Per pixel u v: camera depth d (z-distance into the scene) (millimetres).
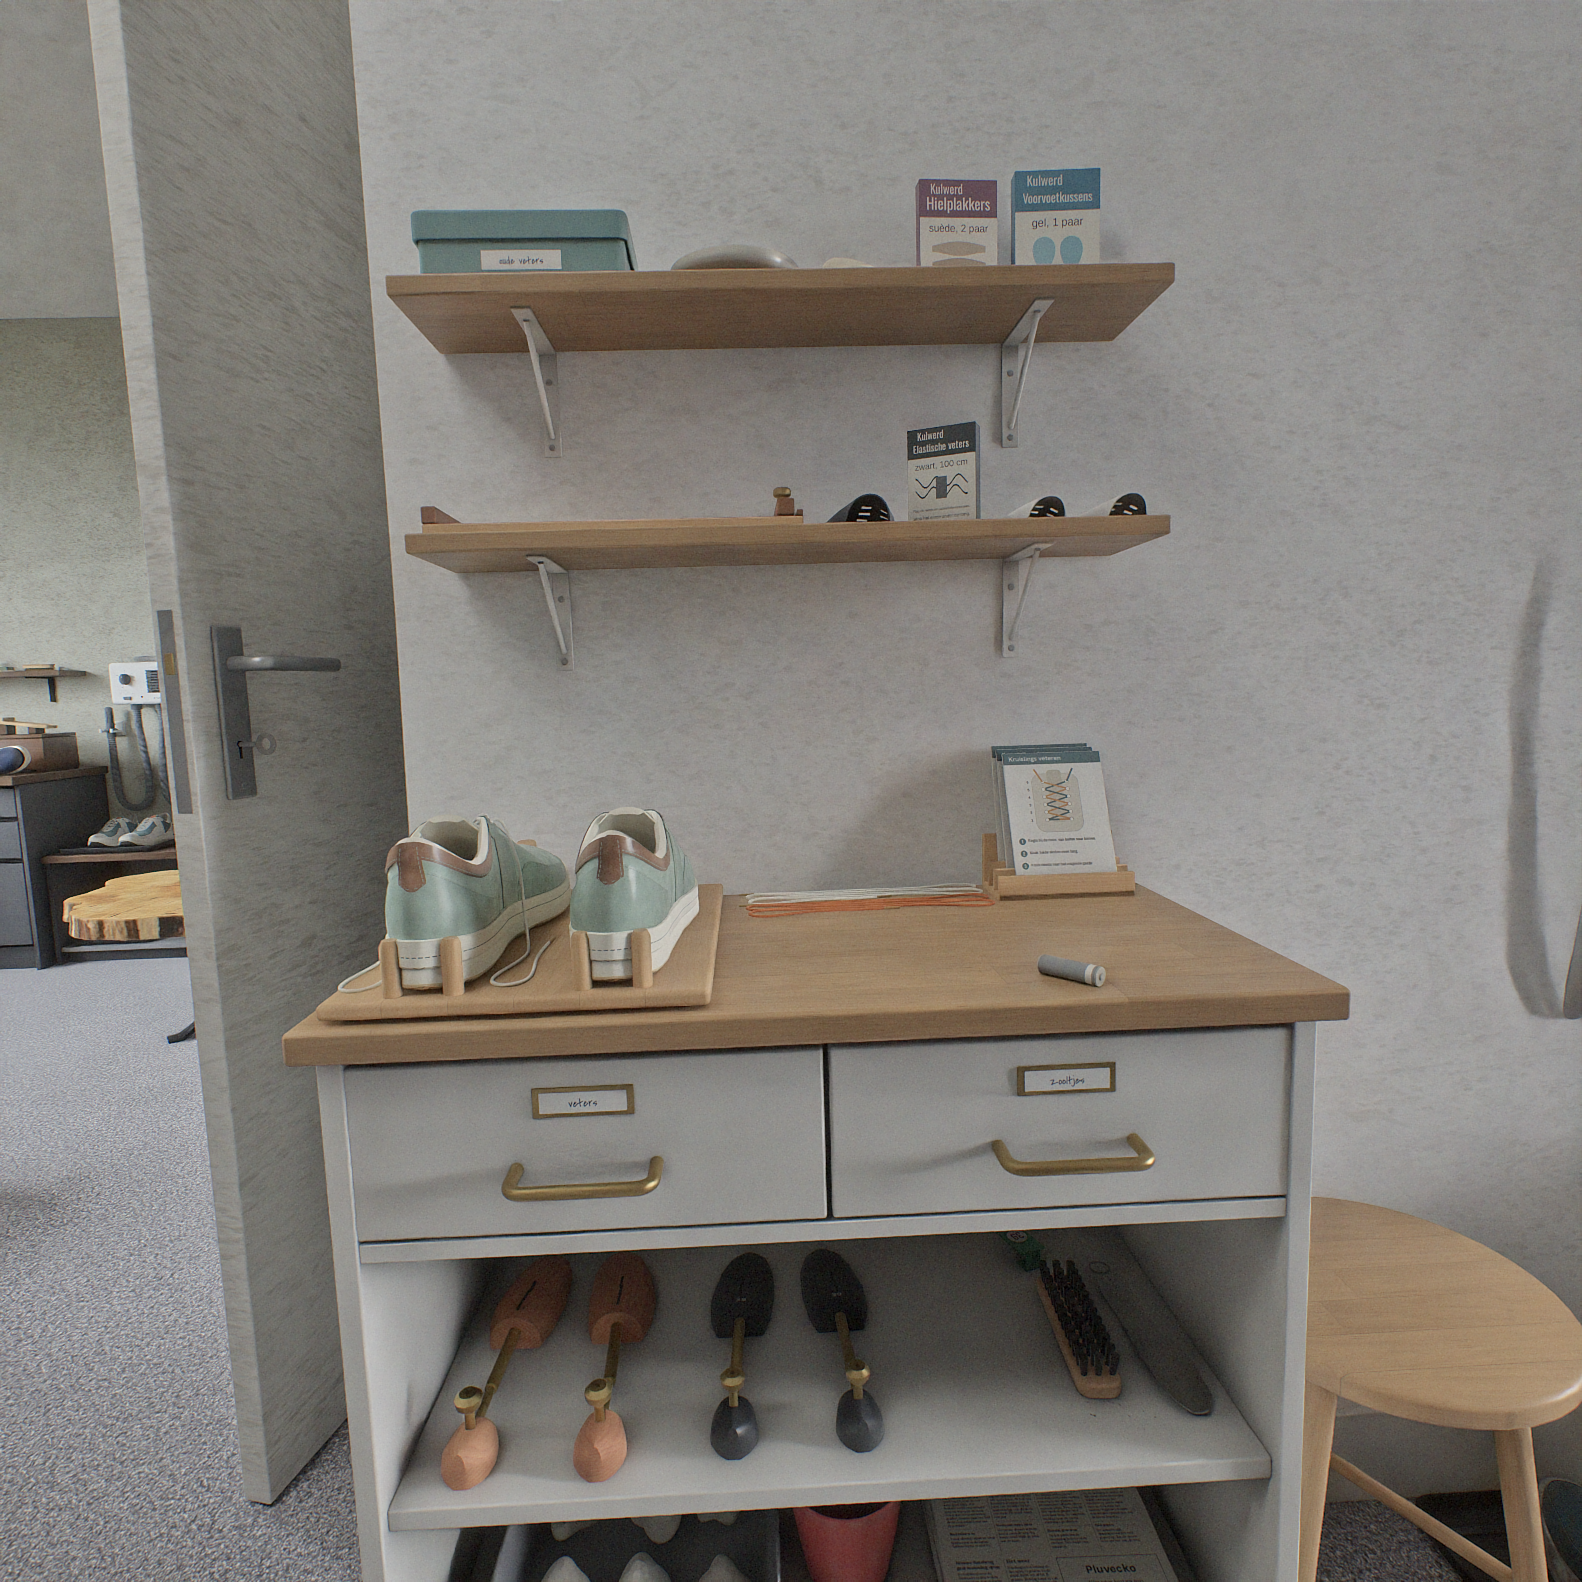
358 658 1322
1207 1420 757
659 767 1004
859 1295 896
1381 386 988
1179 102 949
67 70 2337
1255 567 1004
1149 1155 645
